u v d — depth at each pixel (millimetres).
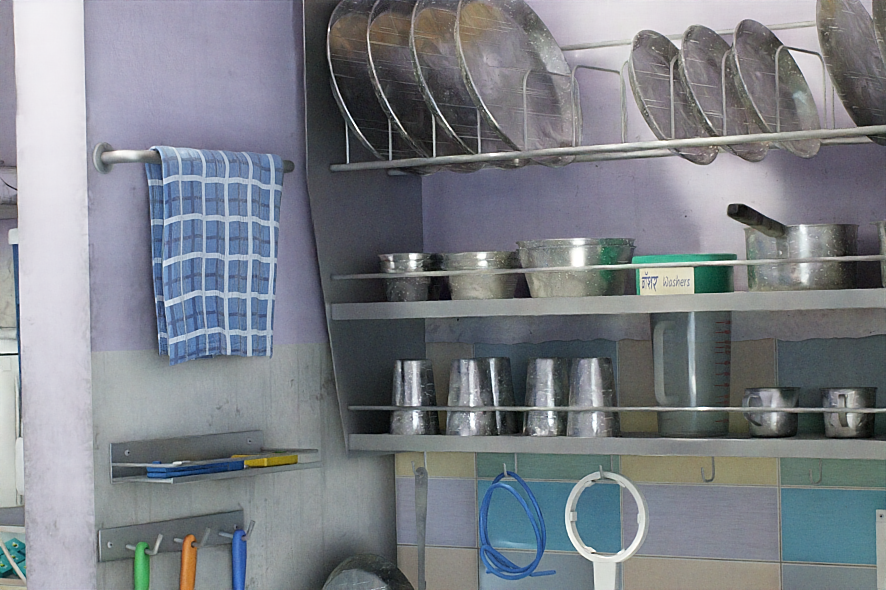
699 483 2985
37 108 2790
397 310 2984
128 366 2798
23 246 2805
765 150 2815
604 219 3075
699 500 2983
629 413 3043
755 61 2777
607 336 3059
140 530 2804
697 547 2985
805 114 2816
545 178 3128
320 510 3119
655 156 2921
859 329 2850
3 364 3575
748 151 2811
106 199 2772
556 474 3109
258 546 3005
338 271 3062
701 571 2982
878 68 2715
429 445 2996
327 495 3133
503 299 2889
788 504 2909
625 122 2948
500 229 3171
